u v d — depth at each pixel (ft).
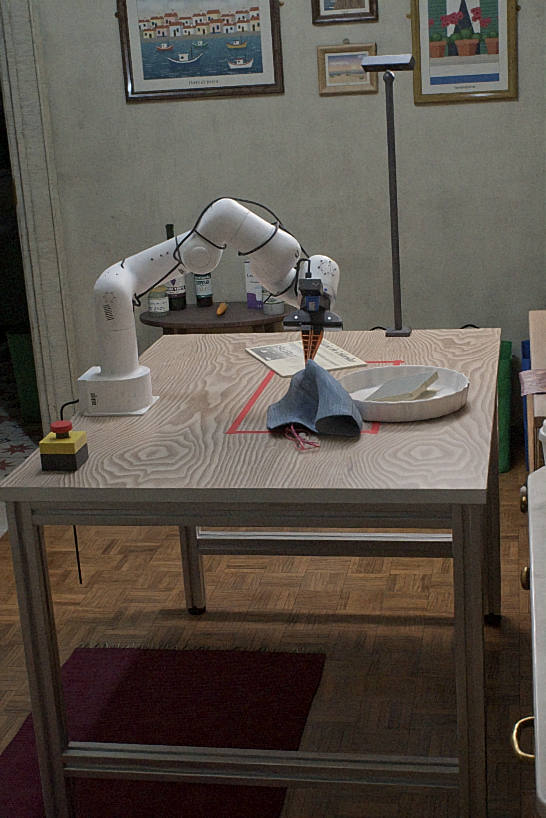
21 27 14.705
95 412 8.850
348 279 15.234
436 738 9.359
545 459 6.313
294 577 12.223
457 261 14.953
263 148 14.960
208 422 8.542
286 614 11.473
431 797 8.661
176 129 15.069
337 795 8.755
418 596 11.650
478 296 15.029
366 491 7.165
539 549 5.889
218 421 8.549
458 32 14.195
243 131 14.943
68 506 7.568
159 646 11.038
